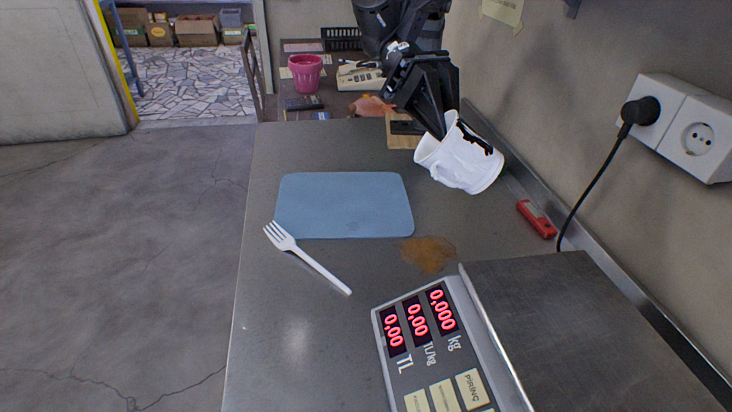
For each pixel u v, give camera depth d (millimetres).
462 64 1200
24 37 2302
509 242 746
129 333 1513
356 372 531
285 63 1876
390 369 499
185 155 2593
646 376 419
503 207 834
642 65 578
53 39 2343
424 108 533
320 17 2608
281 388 511
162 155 2587
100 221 2040
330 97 1551
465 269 539
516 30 894
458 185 473
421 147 535
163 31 4432
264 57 2666
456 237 755
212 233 1983
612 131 643
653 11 554
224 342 1490
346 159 981
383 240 744
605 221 673
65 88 2518
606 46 642
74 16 2302
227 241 1938
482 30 1057
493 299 498
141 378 1370
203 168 2470
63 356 1431
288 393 506
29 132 2629
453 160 472
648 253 592
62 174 2384
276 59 2731
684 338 530
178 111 3142
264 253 709
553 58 776
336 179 899
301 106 1439
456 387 446
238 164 2516
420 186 891
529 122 873
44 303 1617
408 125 1099
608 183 660
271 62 2738
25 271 1755
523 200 826
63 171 2410
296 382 518
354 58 1960
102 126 2721
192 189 2285
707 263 505
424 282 662
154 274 1756
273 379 521
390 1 480
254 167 942
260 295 633
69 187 2277
